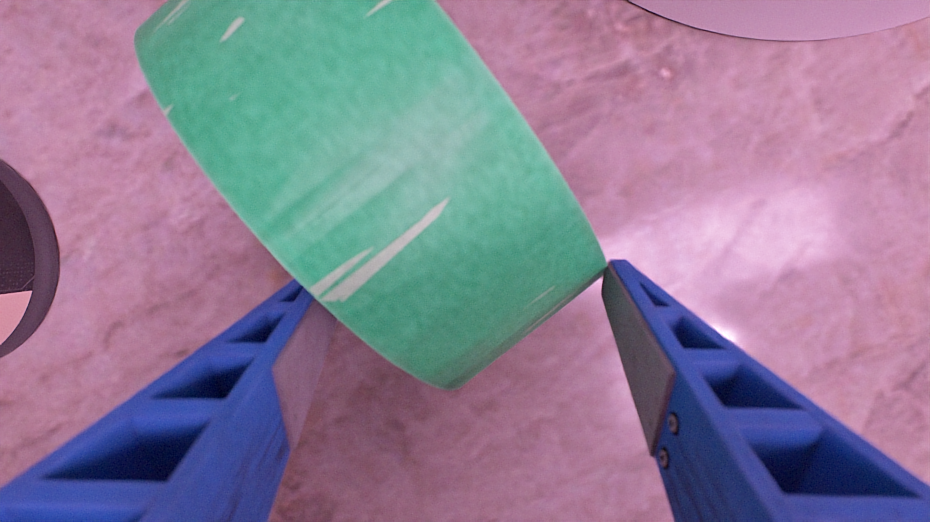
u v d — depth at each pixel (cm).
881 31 19.3
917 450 20.0
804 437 7.0
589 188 20.2
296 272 9.1
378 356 21.0
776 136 19.7
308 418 21.3
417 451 21.1
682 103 19.8
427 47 8.5
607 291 12.0
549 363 20.6
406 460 21.2
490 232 9.5
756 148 19.8
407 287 9.6
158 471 7.7
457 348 11.0
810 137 19.6
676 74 19.8
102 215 21.3
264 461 8.1
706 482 7.1
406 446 21.1
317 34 8.7
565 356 20.6
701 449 7.3
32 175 21.4
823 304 19.9
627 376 10.4
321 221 8.9
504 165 9.1
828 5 15.8
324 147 8.7
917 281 19.7
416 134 8.7
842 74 19.5
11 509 5.8
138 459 7.4
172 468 7.7
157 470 7.7
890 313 19.8
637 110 19.9
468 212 9.2
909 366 19.9
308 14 8.7
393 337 10.0
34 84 21.1
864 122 19.5
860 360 20.0
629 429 20.6
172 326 21.4
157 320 21.4
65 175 21.3
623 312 10.7
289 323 9.5
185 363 8.3
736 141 19.8
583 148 20.1
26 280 20.1
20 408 21.9
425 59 8.5
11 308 19.9
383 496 21.3
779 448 7.1
